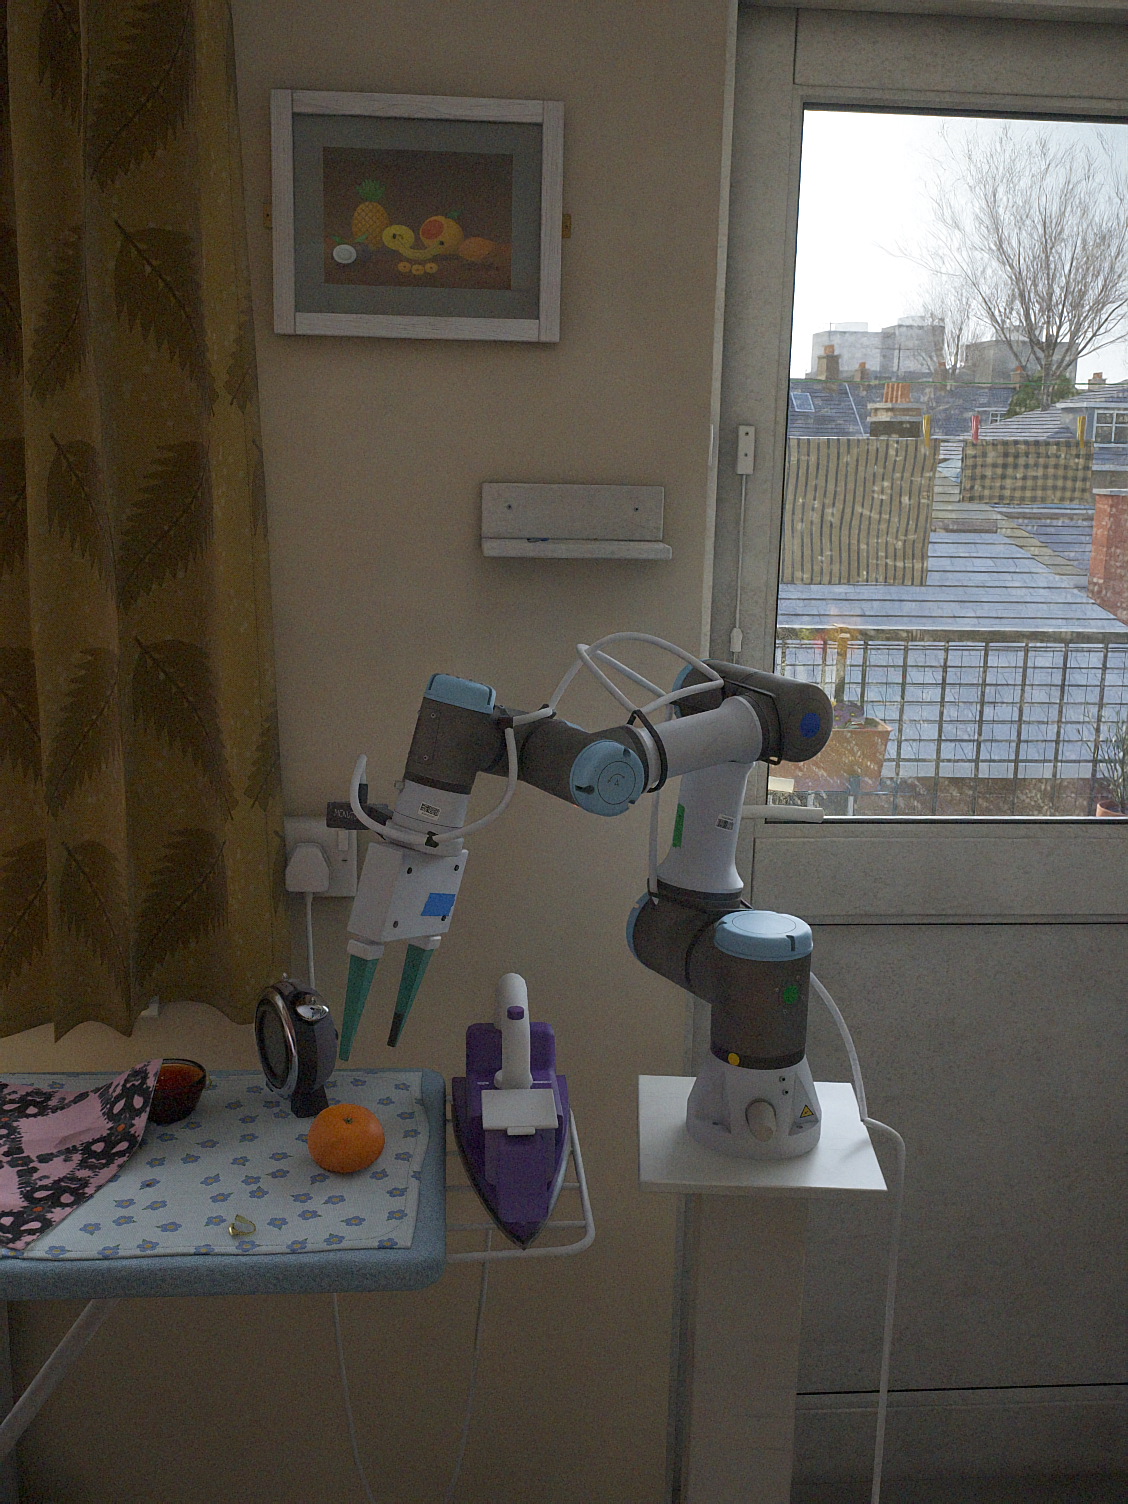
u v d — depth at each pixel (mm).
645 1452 1878
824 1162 1344
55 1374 1404
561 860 1705
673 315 1588
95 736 1546
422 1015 1730
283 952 1649
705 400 1609
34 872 1570
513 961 1726
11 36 1360
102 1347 1785
